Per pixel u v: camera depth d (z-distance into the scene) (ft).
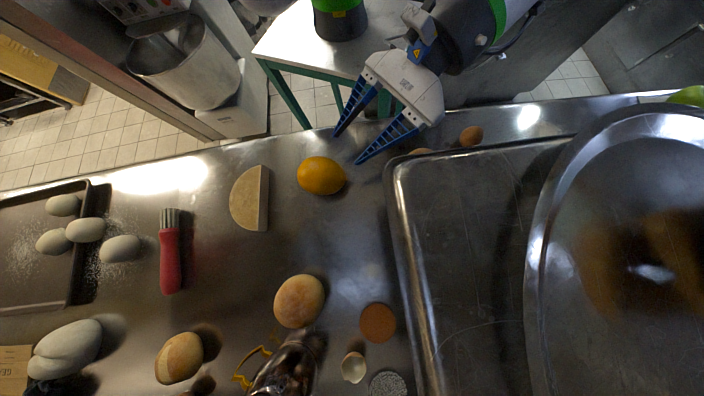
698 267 0.399
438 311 0.403
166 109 3.330
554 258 0.419
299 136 1.273
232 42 3.494
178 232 1.087
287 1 0.893
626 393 0.341
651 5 3.567
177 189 1.200
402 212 0.475
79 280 1.050
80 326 0.923
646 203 0.445
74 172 4.545
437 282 0.419
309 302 0.859
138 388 0.903
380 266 1.054
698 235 0.419
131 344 0.961
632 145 0.489
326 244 1.091
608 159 0.479
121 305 1.017
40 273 1.067
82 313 1.005
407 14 0.572
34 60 4.153
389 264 1.056
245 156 1.247
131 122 4.897
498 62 3.293
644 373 0.348
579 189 0.460
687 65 3.272
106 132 4.845
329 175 0.971
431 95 0.746
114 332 0.977
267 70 1.633
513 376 0.364
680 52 3.326
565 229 0.435
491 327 0.391
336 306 1.006
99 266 1.079
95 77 2.419
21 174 4.597
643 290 0.392
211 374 0.923
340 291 1.025
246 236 1.111
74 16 1.933
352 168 1.205
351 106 0.993
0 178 4.589
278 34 1.505
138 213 1.164
